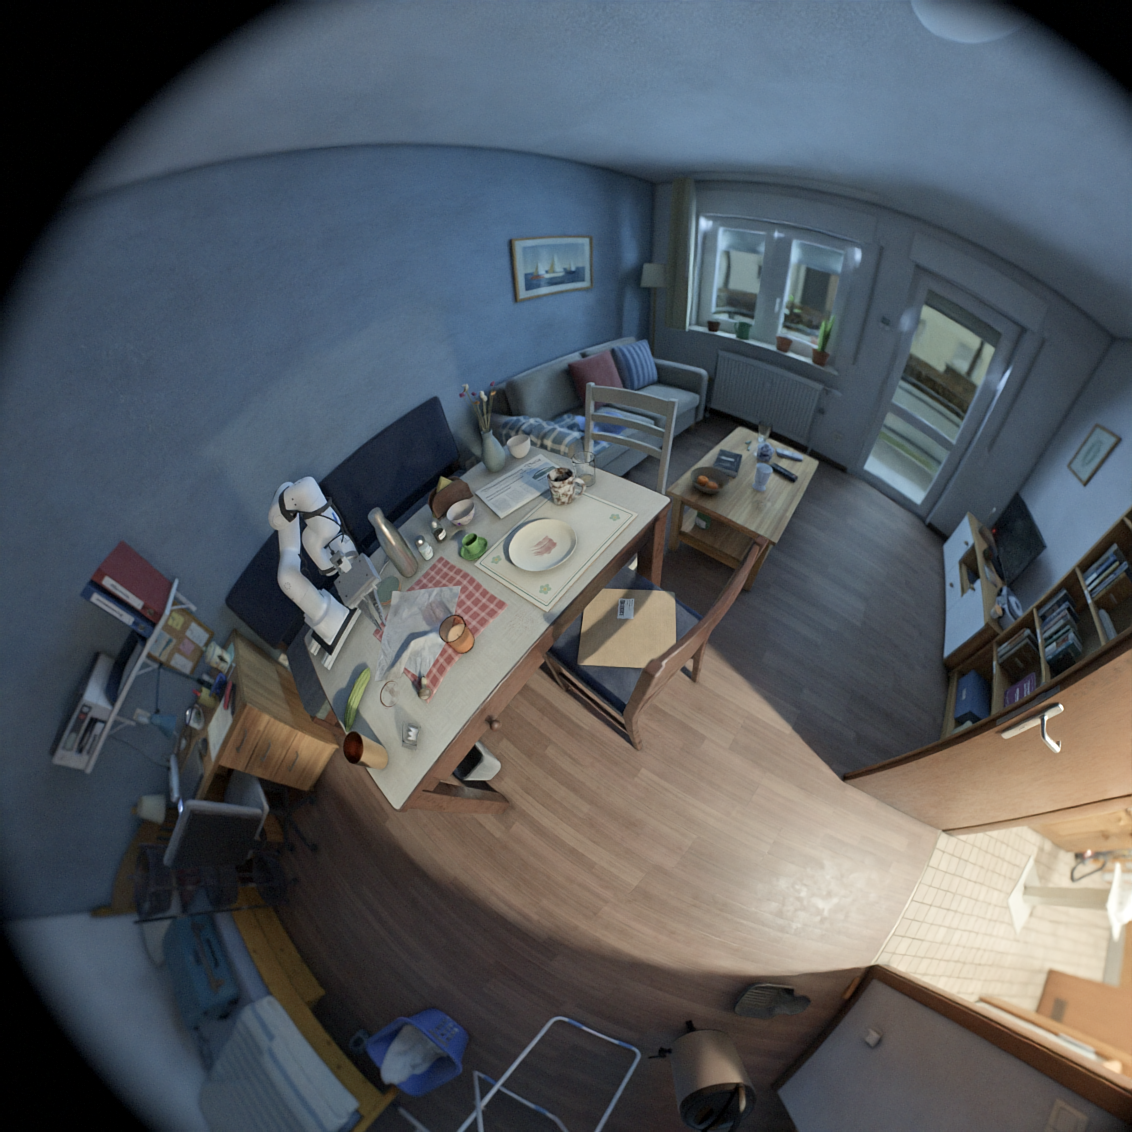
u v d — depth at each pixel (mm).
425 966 643
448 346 1195
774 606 1728
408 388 1178
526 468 1118
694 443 2514
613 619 1129
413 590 848
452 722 667
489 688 715
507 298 1227
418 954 677
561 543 921
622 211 1089
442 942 760
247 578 723
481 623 799
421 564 899
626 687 1014
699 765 1321
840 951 752
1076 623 529
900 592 1813
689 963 822
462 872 1001
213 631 599
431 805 674
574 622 1122
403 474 1385
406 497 1485
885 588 1823
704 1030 523
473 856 1053
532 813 1190
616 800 1240
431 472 1539
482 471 1134
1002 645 1068
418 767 602
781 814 1195
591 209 956
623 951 862
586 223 1051
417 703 682
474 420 1711
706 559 1875
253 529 724
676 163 588
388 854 966
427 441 1405
